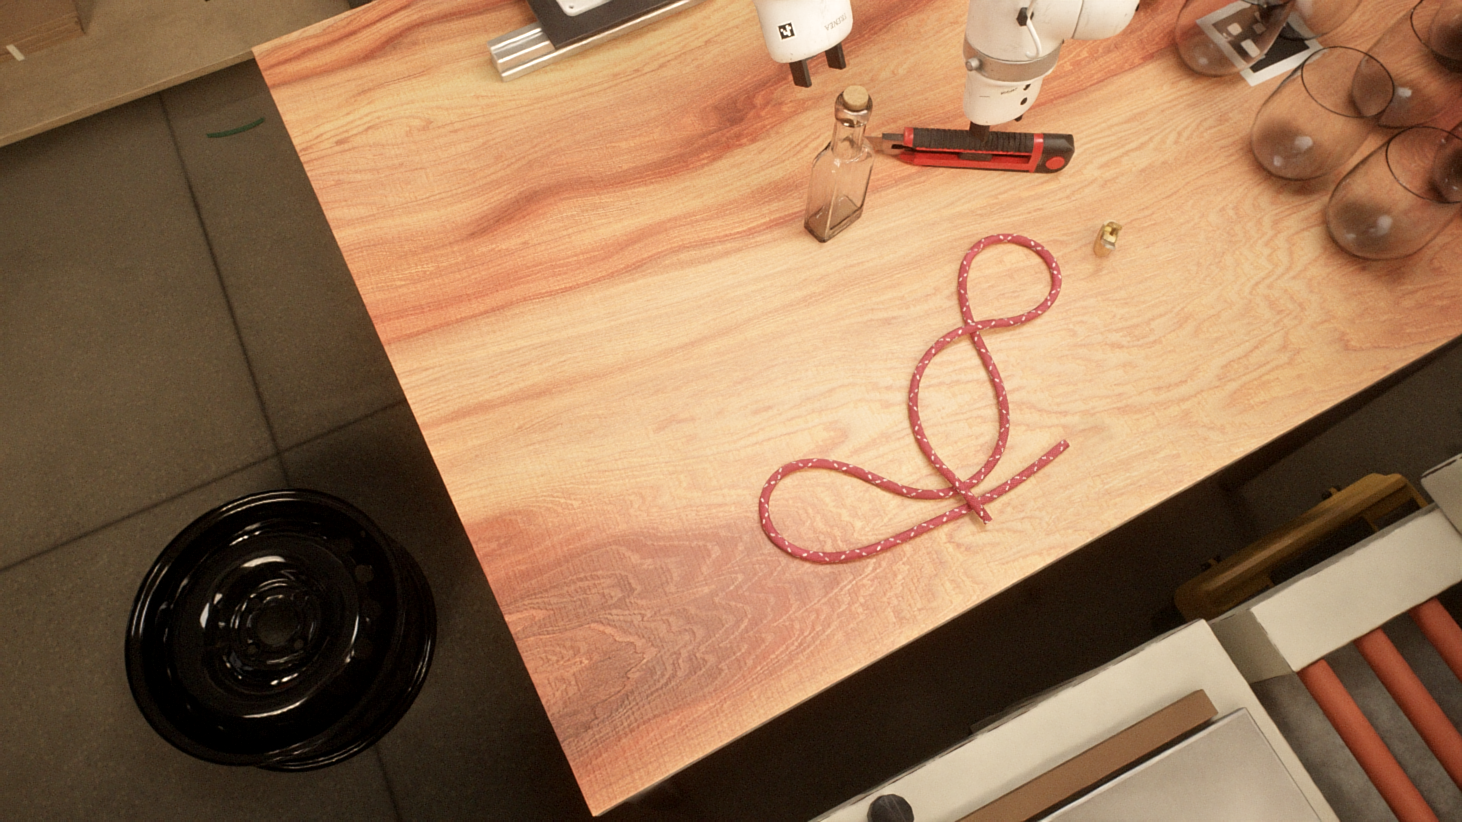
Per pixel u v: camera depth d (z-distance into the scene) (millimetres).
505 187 916
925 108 947
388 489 1725
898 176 917
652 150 931
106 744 1565
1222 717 807
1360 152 924
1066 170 918
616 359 847
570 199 910
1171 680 824
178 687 1442
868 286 873
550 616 763
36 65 1815
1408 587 829
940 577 772
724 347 851
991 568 775
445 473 808
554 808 1524
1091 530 786
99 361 1824
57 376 1813
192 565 1537
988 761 801
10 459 1751
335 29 990
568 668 748
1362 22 984
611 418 826
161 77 1802
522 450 816
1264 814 773
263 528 1526
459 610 1642
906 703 1580
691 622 760
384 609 1496
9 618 1643
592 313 864
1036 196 908
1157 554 1670
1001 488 791
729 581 772
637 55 975
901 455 811
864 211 903
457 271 882
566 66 970
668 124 942
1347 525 1476
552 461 812
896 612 762
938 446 814
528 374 842
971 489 800
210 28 1846
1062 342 850
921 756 1549
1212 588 1428
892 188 912
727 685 742
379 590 1503
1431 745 803
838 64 778
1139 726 795
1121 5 721
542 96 956
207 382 1806
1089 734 808
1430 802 854
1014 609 1636
